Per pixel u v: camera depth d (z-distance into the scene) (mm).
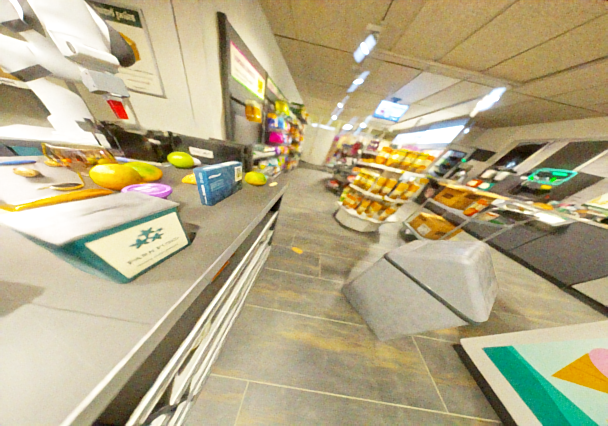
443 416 601
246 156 1569
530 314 1194
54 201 249
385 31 1463
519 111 2417
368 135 6445
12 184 283
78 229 117
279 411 534
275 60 2161
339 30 1576
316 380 623
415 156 1288
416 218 1951
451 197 1558
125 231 140
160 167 530
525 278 1670
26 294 141
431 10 1181
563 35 1153
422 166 1353
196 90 1269
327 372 651
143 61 1173
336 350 729
